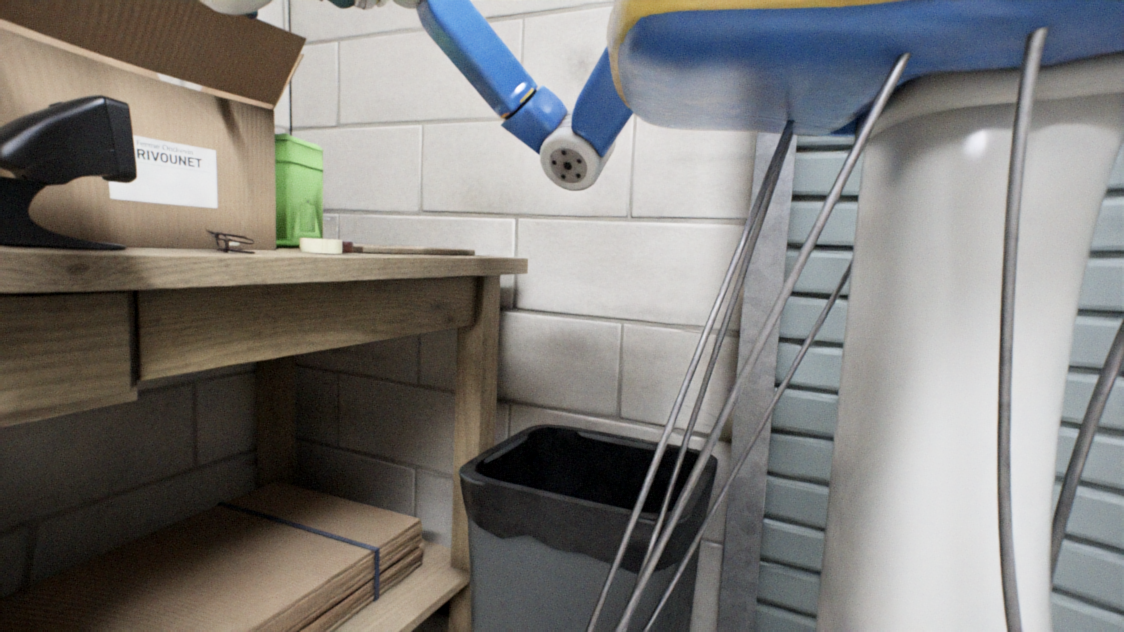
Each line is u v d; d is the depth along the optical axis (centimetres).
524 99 86.2
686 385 49.3
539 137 88.5
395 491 146.8
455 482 120.9
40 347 53.2
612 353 119.2
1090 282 83.0
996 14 31.1
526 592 91.2
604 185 117.0
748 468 102.1
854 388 47.3
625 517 81.6
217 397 140.2
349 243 91.6
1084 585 86.8
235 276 63.9
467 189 130.6
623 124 82.1
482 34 83.2
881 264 43.6
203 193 79.2
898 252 41.5
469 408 118.0
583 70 116.8
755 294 99.3
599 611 48.7
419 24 132.3
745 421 101.7
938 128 38.8
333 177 146.7
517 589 91.8
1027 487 39.2
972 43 32.6
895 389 41.5
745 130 56.0
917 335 40.0
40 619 92.6
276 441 143.6
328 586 99.5
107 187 70.2
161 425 129.5
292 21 148.1
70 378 55.1
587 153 86.0
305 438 158.5
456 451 120.2
